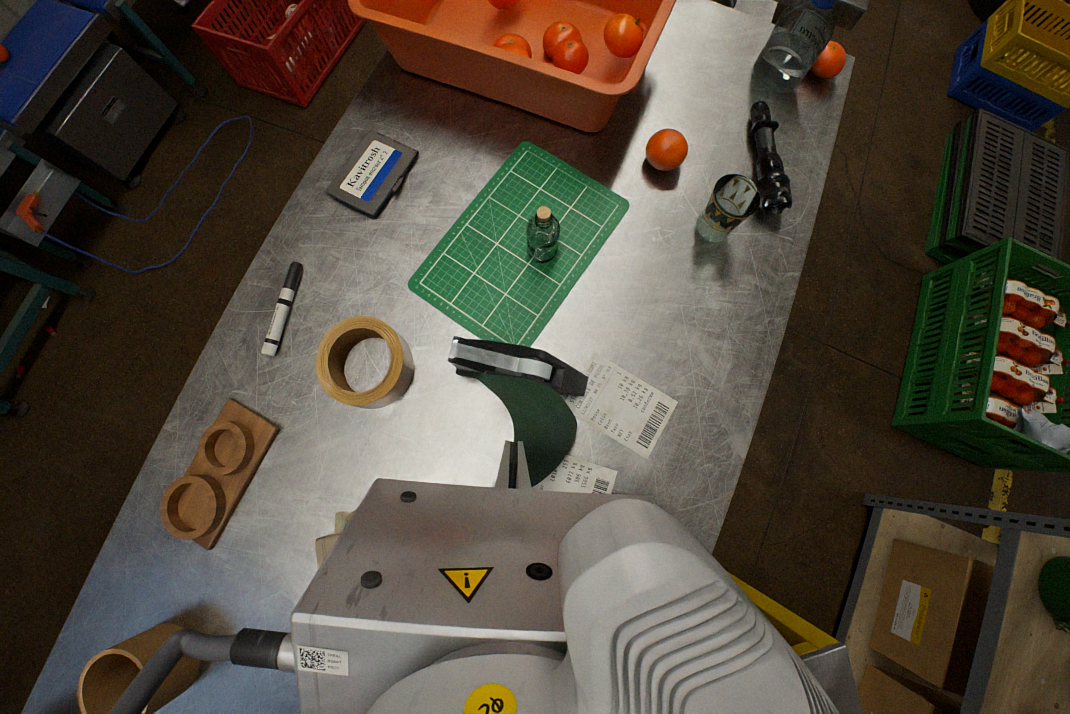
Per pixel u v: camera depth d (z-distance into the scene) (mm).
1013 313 1307
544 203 604
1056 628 820
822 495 1389
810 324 1510
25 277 1279
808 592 1326
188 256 1550
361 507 160
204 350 561
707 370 560
